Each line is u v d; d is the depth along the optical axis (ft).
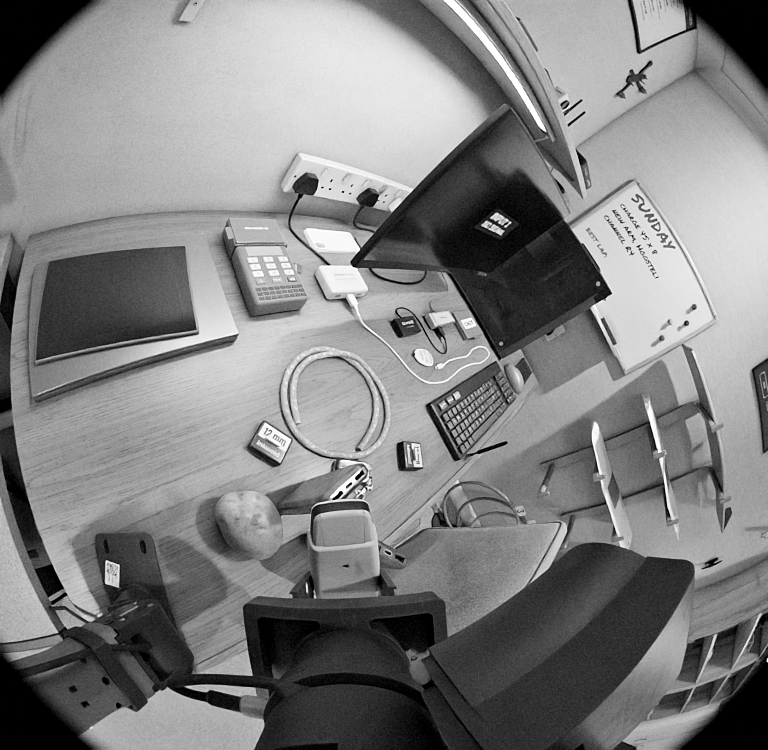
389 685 0.192
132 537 0.677
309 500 0.872
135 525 0.725
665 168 1.736
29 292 0.612
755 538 1.214
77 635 0.166
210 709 1.308
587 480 3.409
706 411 1.877
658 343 2.452
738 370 1.690
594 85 1.348
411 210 1.176
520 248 2.346
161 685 0.244
